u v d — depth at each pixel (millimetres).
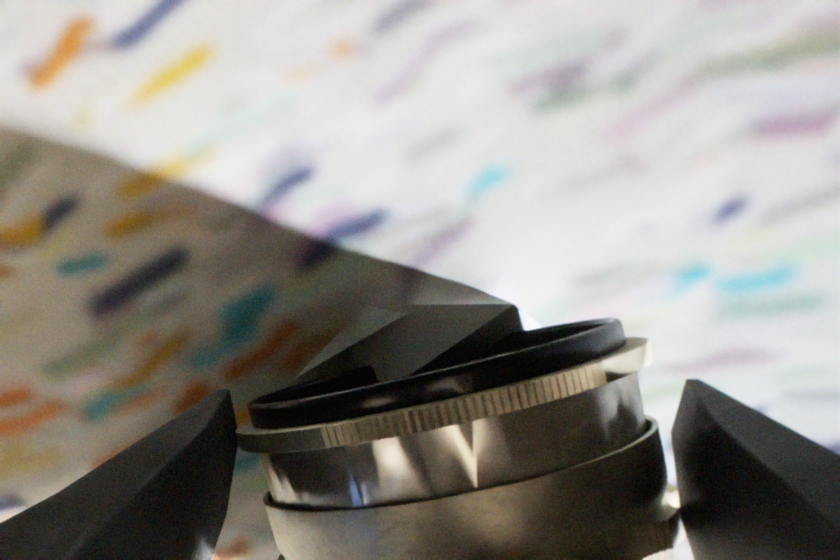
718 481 100
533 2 130
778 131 132
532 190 139
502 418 99
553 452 101
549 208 139
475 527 102
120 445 164
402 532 105
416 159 139
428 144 138
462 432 100
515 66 133
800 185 134
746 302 141
